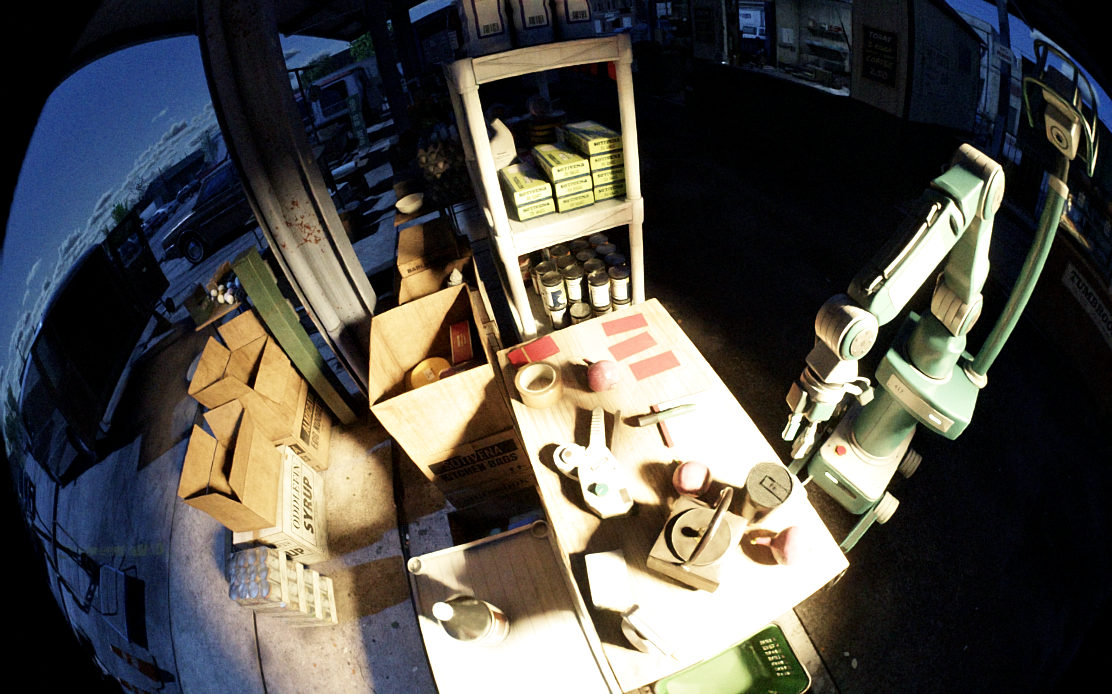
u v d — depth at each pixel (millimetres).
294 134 934
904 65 1948
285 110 861
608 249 1332
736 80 4234
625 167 962
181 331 3027
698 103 4839
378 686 909
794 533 544
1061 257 1109
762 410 1635
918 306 1931
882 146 2688
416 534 1400
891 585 946
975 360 612
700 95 4747
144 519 1266
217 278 1743
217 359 1324
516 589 834
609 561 605
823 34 4305
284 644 963
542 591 827
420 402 945
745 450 746
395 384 1171
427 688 930
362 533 1402
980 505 993
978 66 1967
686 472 662
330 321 1414
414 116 3557
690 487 651
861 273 416
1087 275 829
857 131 2900
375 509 1487
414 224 3439
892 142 2548
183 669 578
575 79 9040
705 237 2657
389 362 1187
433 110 3525
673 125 4786
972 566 821
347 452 1715
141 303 2459
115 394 1758
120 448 1747
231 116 755
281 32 5513
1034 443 1028
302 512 1277
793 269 2310
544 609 793
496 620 662
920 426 1385
